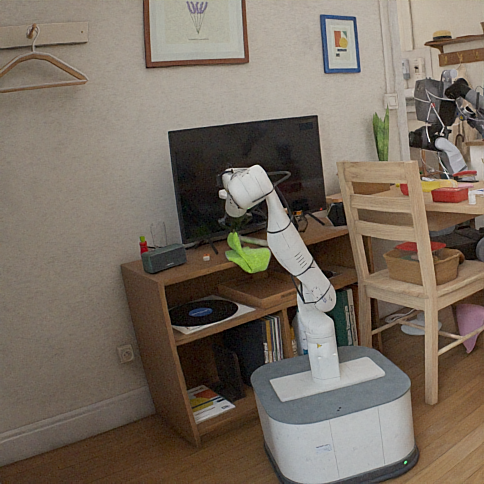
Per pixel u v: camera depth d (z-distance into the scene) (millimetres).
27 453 1553
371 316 2448
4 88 1494
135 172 1979
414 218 1940
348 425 1479
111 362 1883
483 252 3826
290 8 2513
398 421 1556
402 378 1664
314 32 2630
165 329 1692
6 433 1506
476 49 5230
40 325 1669
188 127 2151
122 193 1939
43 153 1689
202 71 2186
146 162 2014
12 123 1591
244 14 2304
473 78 5334
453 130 5481
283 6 2482
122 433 1818
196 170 1996
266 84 2435
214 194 2058
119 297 1925
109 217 1898
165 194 2081
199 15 2141
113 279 1908
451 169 3953
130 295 1892
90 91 1820
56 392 1694
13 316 1588
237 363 2001
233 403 1973
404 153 3130
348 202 2178
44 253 1695
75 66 1765
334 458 1469
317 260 2645
